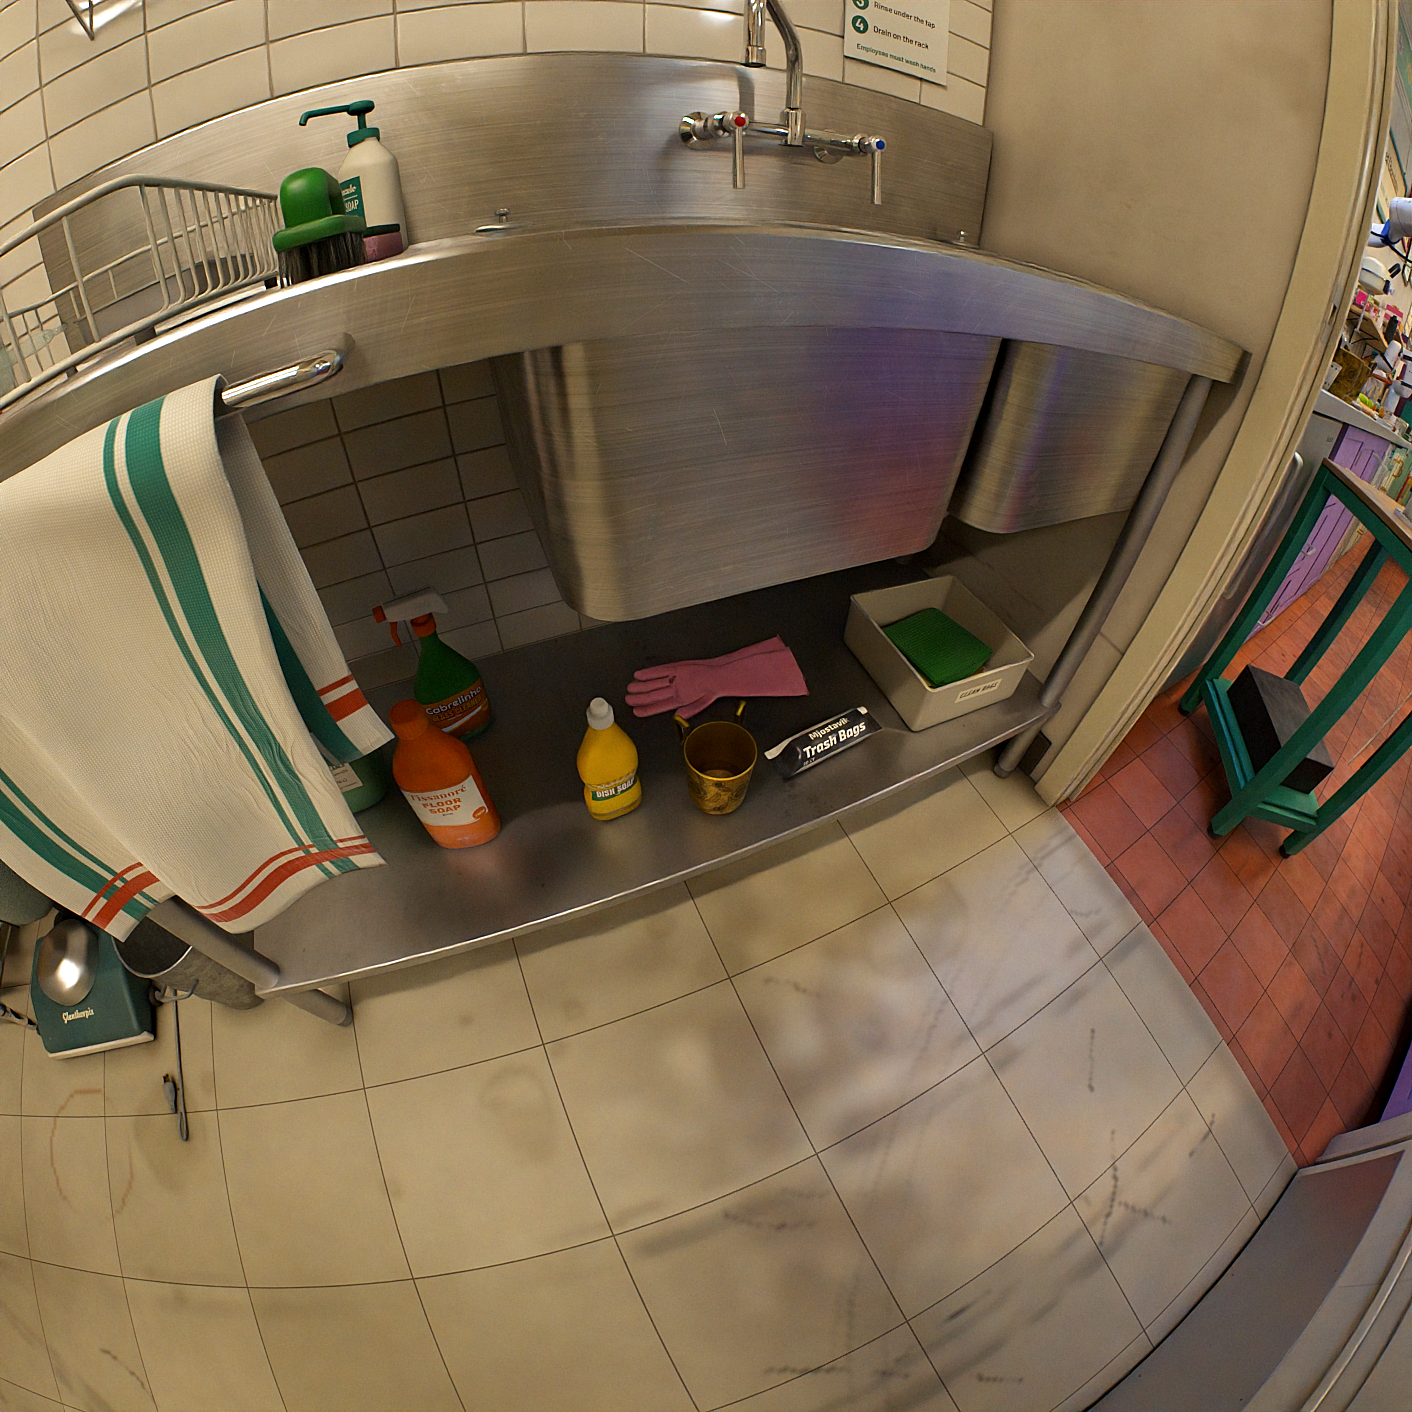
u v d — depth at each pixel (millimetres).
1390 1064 450
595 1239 540
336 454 686
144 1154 476
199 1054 633
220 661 204
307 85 339
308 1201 512
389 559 832
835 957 843
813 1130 653
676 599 439
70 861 227
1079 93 446
